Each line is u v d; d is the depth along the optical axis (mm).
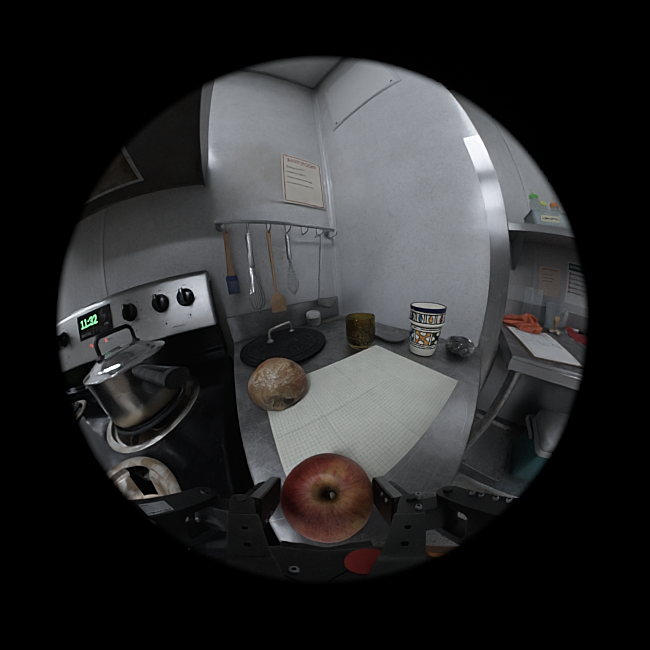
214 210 335
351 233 545
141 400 104
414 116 136
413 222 335
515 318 298
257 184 386
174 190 227
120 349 102
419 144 196
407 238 369
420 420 138
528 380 309
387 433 134
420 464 88
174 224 271
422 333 261
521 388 343
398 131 209
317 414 175
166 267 292
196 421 148
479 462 274
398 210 357
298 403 197
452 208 232
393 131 219
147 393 117
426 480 70
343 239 592
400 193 327
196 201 289
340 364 291
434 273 336
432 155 192
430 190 254
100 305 125
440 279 326
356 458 111
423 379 208
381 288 504
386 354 307
